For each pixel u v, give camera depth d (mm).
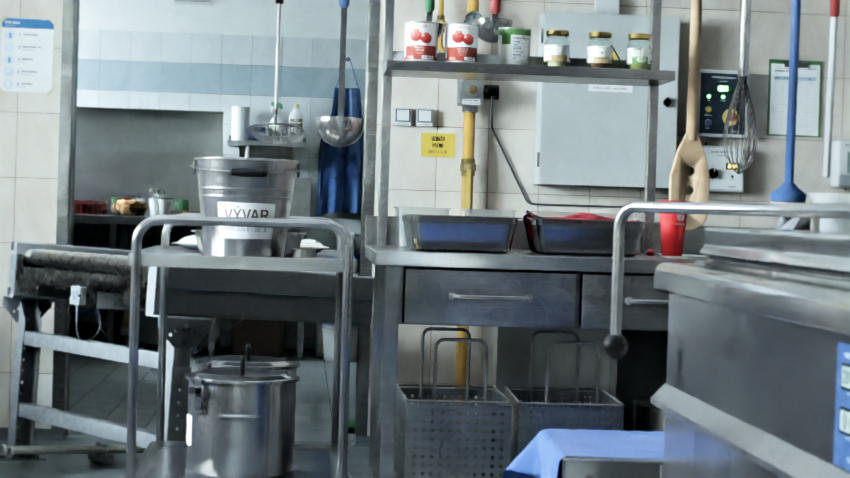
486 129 6780
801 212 2557
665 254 4760
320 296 5626
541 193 6803
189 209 11255
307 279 5587
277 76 4899
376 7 6734
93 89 10996
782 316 2262
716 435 2607
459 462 4504
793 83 5075
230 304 5381
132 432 4170
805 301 2161
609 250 4548
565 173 6638
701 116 6769
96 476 5807
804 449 2241
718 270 2695
